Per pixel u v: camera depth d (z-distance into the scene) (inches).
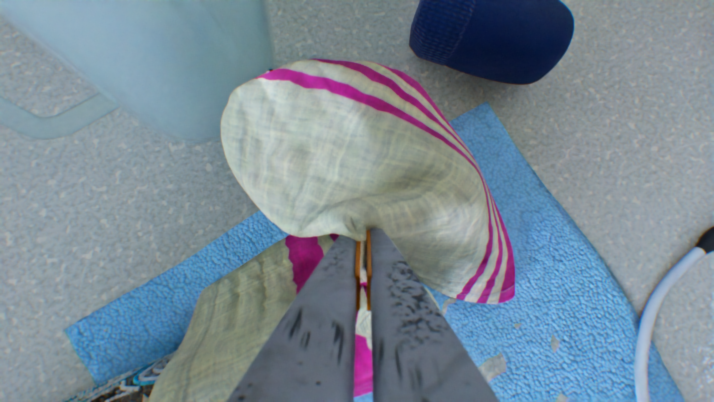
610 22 11.81
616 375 9.29
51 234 9.06
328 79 5.67
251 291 7.34
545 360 9.26
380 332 3.02
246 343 5.27
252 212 9.56
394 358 2.73
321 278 3.74
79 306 8.74
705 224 10.47
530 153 10.55
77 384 8.37
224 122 6.43
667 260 10.14
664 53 11.70
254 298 7.04
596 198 10.39
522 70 9.65
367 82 5.81
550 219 10.08
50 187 9.31
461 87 10.86
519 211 10.06
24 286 8.75
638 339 9.35
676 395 9.28
